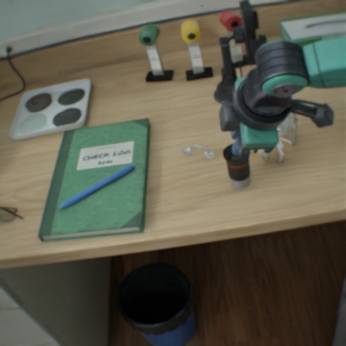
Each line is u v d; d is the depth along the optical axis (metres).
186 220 0.694
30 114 0.984
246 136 0.448
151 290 1.348
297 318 1.304
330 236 1.485
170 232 0.684
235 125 0.466
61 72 1.076
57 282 1.078
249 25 0.745
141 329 1.159
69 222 0.713
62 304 1.078
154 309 1.411
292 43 0.361
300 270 1.420
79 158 0.818
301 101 0.427
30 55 1.034
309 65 0.359
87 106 0.949
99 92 0.993
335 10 0.974
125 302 1.253
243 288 1.418
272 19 0.993
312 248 1.468
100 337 1.307
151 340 1.265
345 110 0.800
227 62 0.817
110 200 0.729
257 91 0.396
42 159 0.867
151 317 1.403
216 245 1.557
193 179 0.752
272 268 1.448
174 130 0.849
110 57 1.054
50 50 1.028
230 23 0.871
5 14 0.985
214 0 0.959
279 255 1.477
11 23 1.005
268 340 1.274
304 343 1.242
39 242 0.718
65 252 0.698
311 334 1.257
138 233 0.694
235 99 0.432
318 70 0.354
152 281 1.321
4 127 0.975
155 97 0.937
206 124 0.844
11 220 0.760
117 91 0.981
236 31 0.780
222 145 0.796
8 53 1.004
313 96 0.844
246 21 0.739
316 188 0.687
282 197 0.688
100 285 1.417
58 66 1.063
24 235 0.735
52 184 0.783
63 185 0.776
